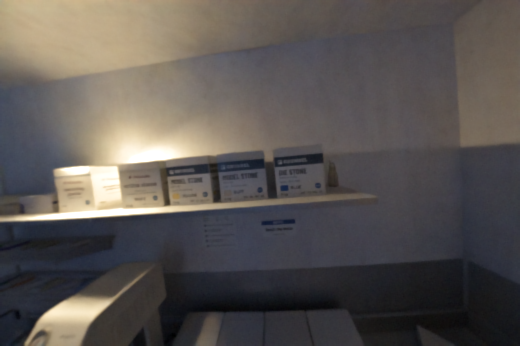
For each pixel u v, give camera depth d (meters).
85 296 0.388
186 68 0.632
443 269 0.597
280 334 0.515
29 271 0.698
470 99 0.537
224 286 0.657
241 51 0.616
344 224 0.619
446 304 0.602
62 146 0.683
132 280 0.441
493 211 0.501
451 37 0.565
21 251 0.556
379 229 0.611
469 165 0.557
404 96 0.585
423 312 0.595
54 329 0.316
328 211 0.621
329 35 0.580
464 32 0.533
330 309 0.578
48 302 0.506
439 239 0.598
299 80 0.607
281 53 0.606
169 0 0.409
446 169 0.586
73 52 0.538
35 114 0.686
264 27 0.522
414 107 0.584
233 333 0.530
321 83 0.602
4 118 0.698
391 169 0.599
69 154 0.682
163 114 0.647
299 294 0.638
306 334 0.507
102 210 0.484
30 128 0.690
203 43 0.564
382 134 0.596
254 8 0.454
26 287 0.576
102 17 0.431
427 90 0.579
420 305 0.609
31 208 0.508
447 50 0.568
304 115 0.611
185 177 0.458
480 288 0.544
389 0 0.462
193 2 0.420
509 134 0.452
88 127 0.671
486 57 0.485
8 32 0.434
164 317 0.675
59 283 0.596
